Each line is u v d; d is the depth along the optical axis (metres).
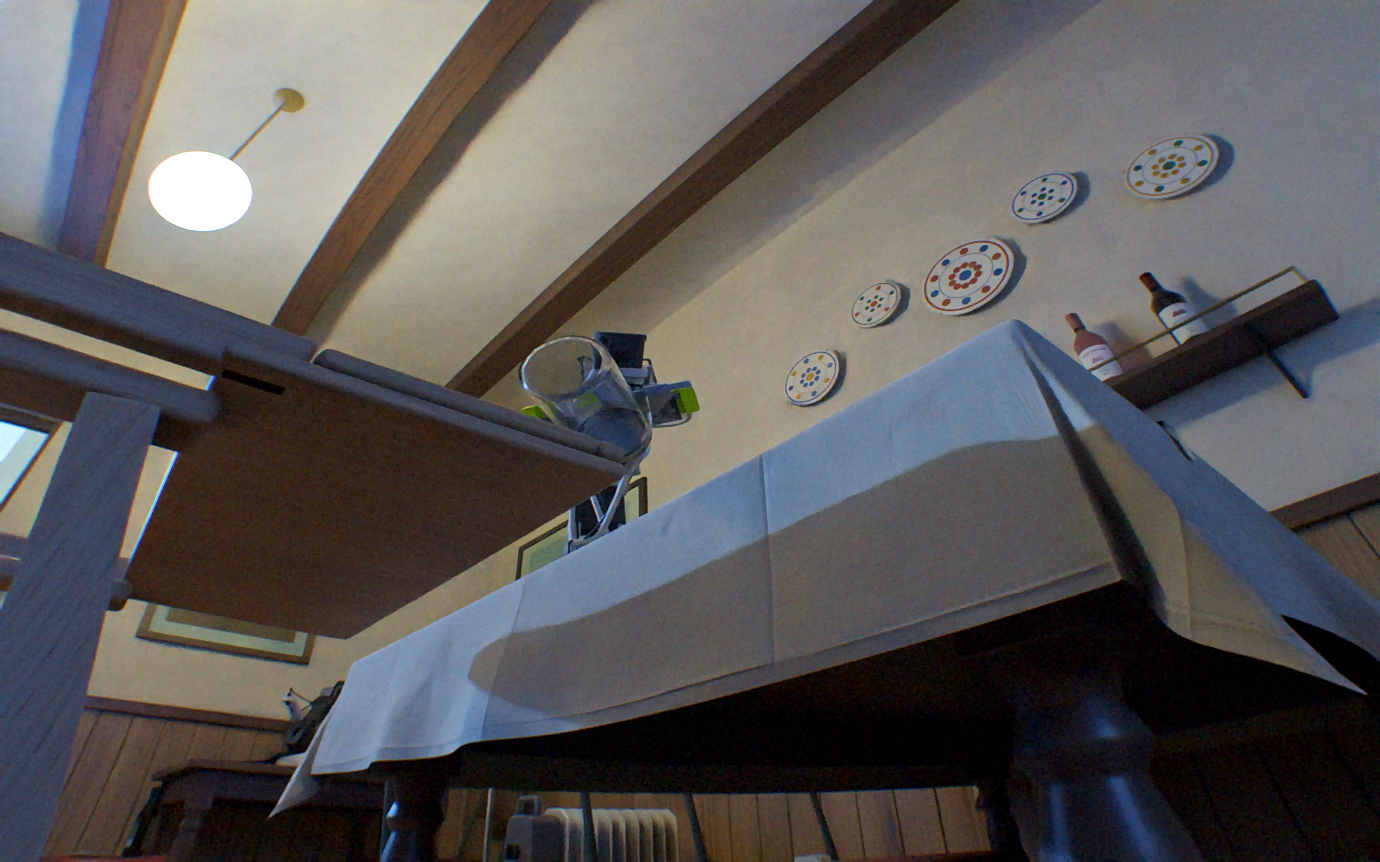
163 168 1.745
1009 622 0.289
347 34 2.133
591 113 2.465
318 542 0.433
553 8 2.113
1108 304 1.660
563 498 0.390
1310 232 1.331
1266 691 0.980
